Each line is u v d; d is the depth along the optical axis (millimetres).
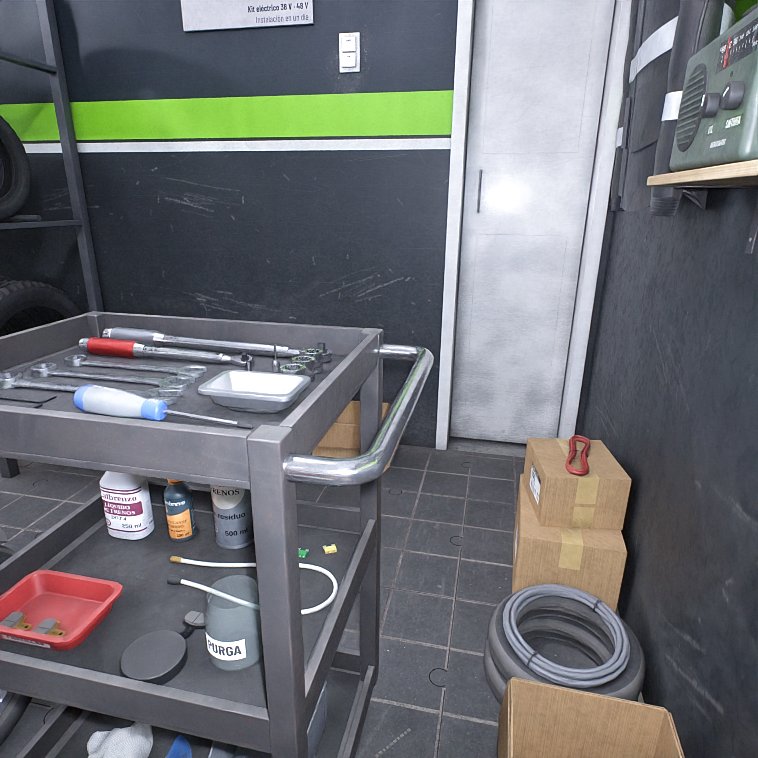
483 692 1118
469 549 1574
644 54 987
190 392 638
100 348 768
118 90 2017
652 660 1071
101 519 931
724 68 601
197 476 453
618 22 1614
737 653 740
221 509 828
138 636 682
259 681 620
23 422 475
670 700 962
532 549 1276
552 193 1898
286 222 2040
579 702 896
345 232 2003
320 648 616
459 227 1906
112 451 463
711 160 621
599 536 1274
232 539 845
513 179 1911
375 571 899
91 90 2040
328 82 1848
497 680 1083
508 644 1083
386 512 1755
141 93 2002
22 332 746
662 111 931
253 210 2053
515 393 2164
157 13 1897
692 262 1032
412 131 1839
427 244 1952
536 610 1250
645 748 895
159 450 451
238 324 823
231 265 2146
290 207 2018
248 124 1952
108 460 467
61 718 875
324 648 616
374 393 793
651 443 1191
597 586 1264
